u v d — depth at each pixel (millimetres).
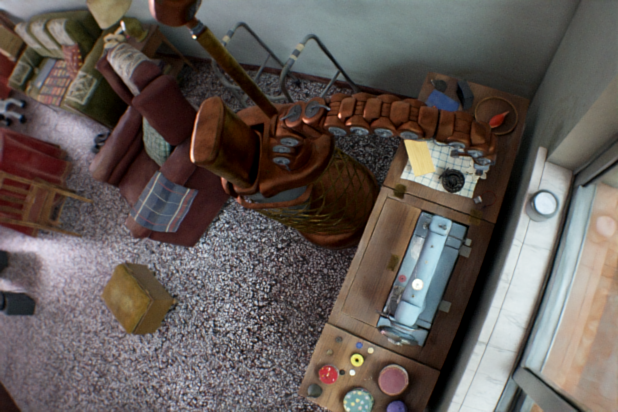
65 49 2154
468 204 1180
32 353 2411
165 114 1450
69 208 2642
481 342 818
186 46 2419
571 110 737
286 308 2009
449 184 1199
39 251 2641
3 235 2876
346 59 1911
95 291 2361
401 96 2092
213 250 2195
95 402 2149
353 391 1054
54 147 2665
